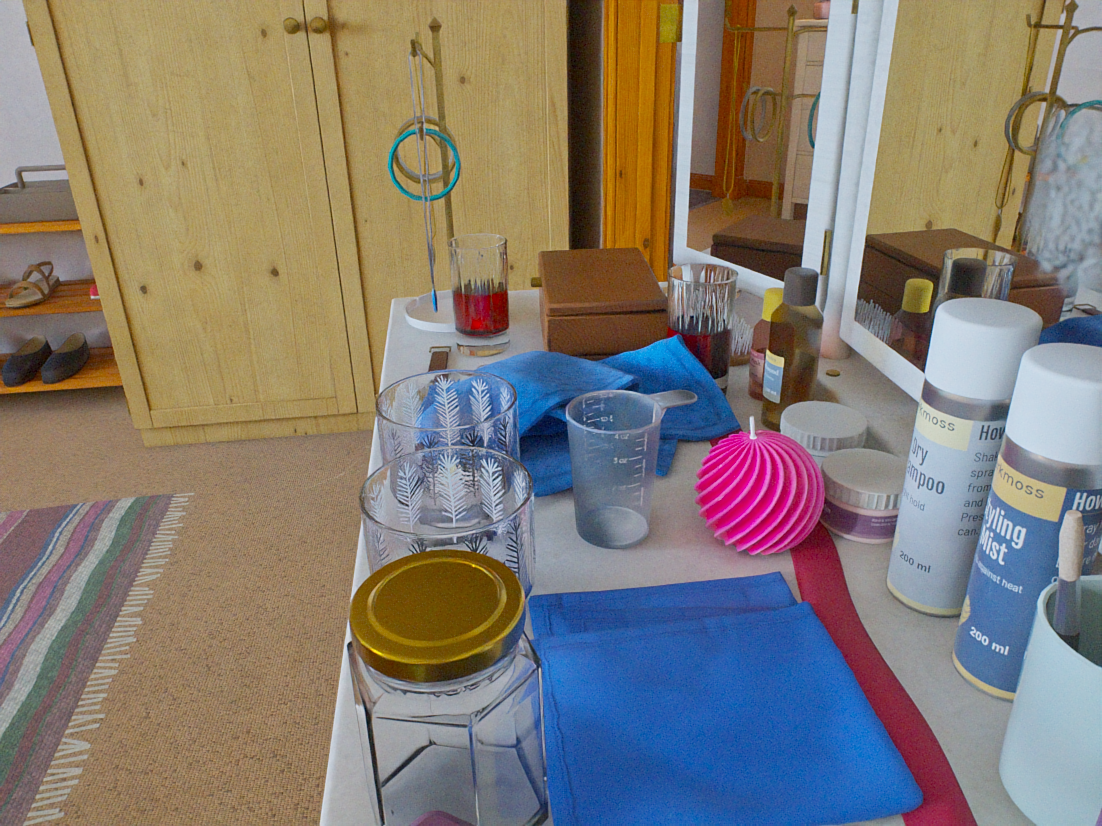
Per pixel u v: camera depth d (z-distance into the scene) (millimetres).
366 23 1905
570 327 753
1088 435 351
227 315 2153
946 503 444
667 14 1837
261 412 2271
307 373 2246
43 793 1296
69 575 1786
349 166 2033
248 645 1583
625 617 475
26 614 1674
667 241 2065
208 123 1955
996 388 411
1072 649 320
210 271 2101
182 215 2036
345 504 2019
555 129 2046
